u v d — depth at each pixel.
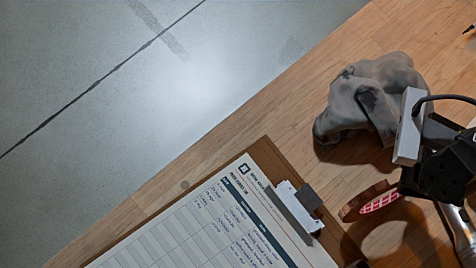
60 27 2.695
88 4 2.715
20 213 2.543
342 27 1.709
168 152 2.592
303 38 2.687
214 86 2.646
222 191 1.619
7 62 2.665
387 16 1.715
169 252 1.589
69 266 1.586
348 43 1.700
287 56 2.671
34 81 2.649
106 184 2.566
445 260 1.590
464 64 1.689
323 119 1.606
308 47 2.679
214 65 2.663
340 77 1.613
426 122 1.358
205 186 1.622
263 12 2.709
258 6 2.715
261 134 1.652
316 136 1.619
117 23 2.699
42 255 2.511
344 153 1.642
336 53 1.695
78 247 1.595
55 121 2.616
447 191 1.315
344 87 1.600
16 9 2.710
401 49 1.697
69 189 2.562
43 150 2.592
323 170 1.634
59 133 2.606
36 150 2.592
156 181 1.627
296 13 2.709
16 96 2.636
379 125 1.588
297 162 1.638
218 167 1.632
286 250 1.591
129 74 2.655
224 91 2.642
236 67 2.662
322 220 1.606
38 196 2.556
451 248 1.596
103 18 2.703
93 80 2.650
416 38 1.703
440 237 1.601
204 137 1.650
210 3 2.717
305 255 1.589
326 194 1.622
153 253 1.589
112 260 1.585
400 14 1.716
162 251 1.590
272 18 2.704
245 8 2.713
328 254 1.589
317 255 1.589
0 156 2.587
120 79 2.651
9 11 2.708
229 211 1.610
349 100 1.596
